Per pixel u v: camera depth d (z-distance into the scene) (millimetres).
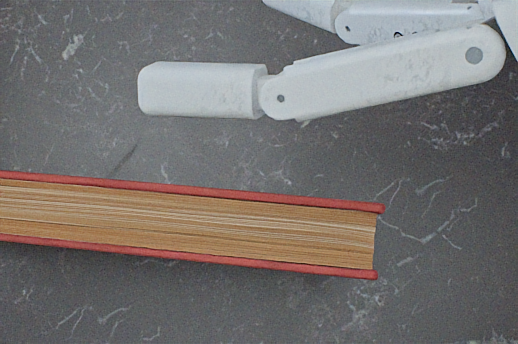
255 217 490
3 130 698
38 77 700
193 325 690
